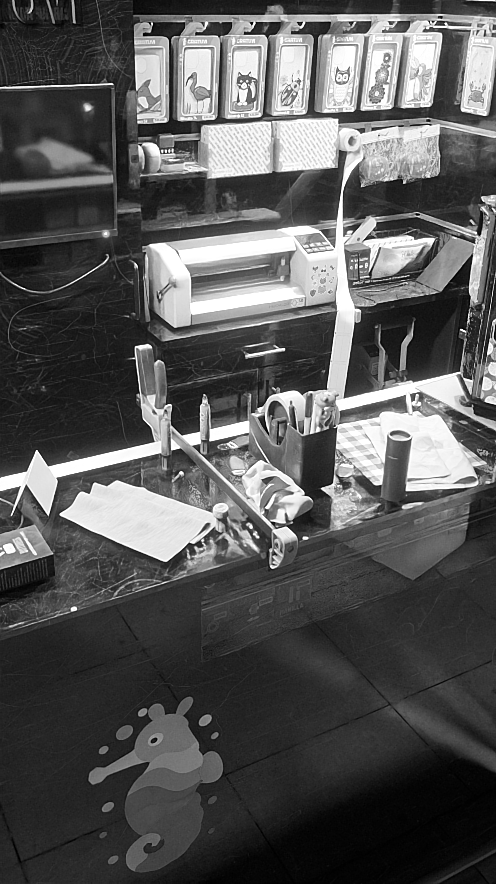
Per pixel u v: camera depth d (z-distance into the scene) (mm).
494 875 1902
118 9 1942
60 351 2221
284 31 2322
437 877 1889
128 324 2282
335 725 1505
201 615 1252
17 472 2309
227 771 1414
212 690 1314
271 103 2391
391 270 2687
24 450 2291
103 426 2377
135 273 2186
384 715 1565
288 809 1543
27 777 1206
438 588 1482
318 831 1620
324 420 1326
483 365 1555
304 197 2624
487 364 1538
